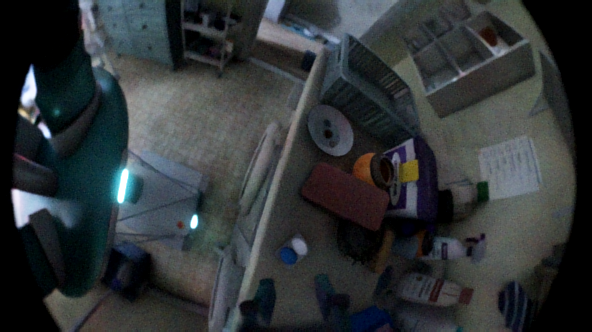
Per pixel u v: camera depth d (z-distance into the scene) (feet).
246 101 4.178
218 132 3.708
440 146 1.726
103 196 0.429
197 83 3.666
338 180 0.920
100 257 0.355
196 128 3.487
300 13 5.550
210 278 2.902
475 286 0.650
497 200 0.785
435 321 0.621
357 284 0.979
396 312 1.014
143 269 1.964
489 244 0.723
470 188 0.896
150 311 1.443
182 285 2.562
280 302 0.749
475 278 0.703
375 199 0.838
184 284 2.592
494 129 0.915
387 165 1.002
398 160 1.097
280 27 5.550
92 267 0.274
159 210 2.251
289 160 0.962
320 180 0.929
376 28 2.480
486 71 0.726
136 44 2.136
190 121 3.446
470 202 0.885
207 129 3.603
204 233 3.117
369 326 0.717
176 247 2.392
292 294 0.789
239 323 0.624
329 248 0.948
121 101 0.555
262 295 0.330
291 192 0.926
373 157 0.931
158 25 1.800
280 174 0.929
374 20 4.815
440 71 1.843
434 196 0.934
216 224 3.277
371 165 0.912
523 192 0.443
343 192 0.879
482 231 0.870
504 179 0.733
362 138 1.278
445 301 0.643
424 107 2.192
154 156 2.532
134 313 1.095
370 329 0.695
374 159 0.920
